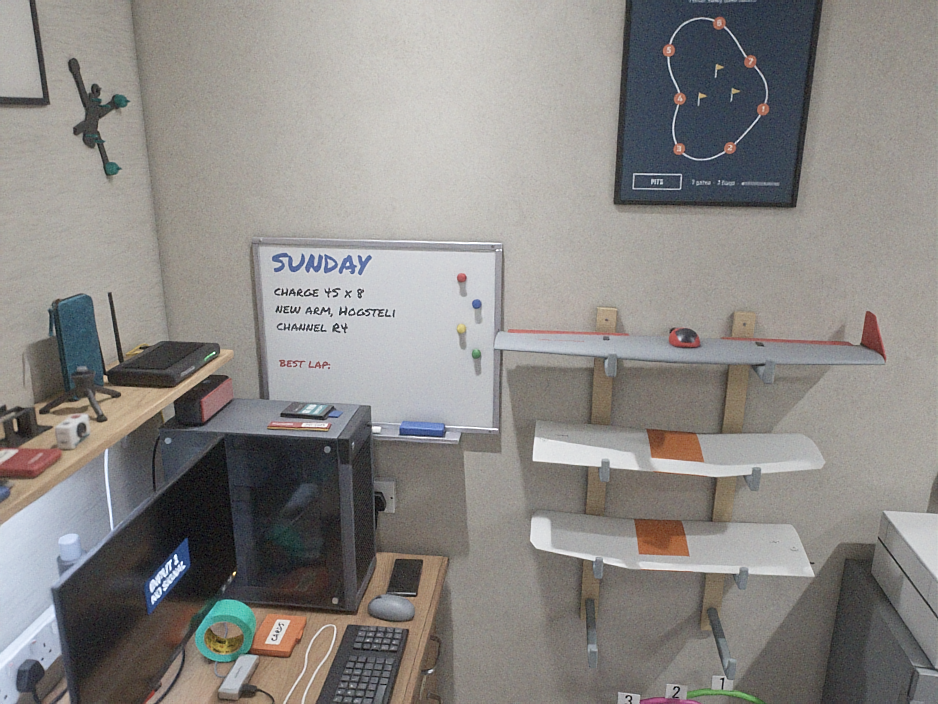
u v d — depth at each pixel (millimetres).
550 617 1998
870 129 1571
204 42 1681
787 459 1607
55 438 1268
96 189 1581
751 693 1991
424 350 1815
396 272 1768
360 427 1692
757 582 1897
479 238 1733
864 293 1666
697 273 1697
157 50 1698
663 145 1623
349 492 1635
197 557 1457
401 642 1614
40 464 1140
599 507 1870
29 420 1257
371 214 1747
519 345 1613
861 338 1664
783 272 1674
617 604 1963
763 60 1552
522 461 1879
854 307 1677
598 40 1584
